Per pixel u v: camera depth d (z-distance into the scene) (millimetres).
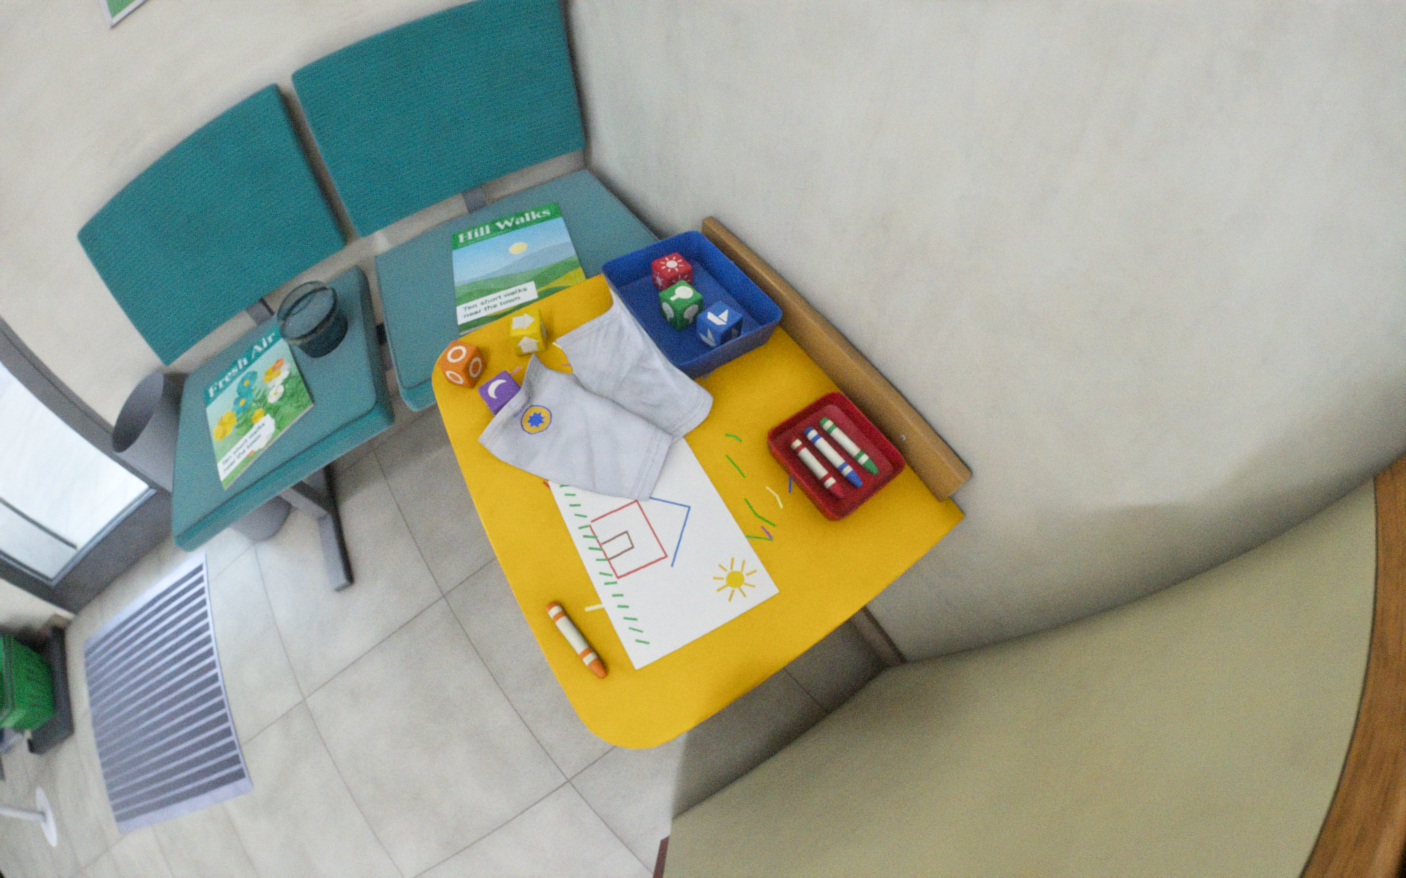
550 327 591
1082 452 314
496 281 708
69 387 415
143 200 371
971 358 383
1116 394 268
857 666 831
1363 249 72
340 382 605
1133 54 147
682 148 616
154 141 349
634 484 479
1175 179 167
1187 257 182
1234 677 128
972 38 227
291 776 604
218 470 512
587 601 418
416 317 674
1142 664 219
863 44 301
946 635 612
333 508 932
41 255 245
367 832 579
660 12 477
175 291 500
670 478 487
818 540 457
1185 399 218
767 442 513
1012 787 221
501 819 646
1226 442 196
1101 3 142
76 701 444
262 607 794
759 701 797
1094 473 310
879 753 448
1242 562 189
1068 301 275
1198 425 213
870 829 294
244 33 354
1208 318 184
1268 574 154
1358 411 99
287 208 580
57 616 515
